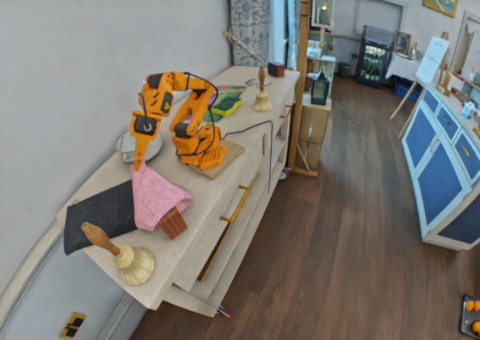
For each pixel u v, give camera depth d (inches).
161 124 27.40
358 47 120.73
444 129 37.65
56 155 16.80
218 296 34.46
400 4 79.49
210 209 16.51
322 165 67.40
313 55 89.21
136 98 25.84
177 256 13.66
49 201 16.79
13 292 10.86
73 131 18.22
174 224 13.73
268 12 43.85
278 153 49.50
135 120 10.72
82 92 17.76
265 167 46.33
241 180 23.71
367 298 35.70
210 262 30.16
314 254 45.81
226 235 34.95
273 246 48.57
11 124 10.85
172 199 13.32
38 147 14.43
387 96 110.78
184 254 14.01
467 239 30.98
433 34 79.61
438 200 36.66
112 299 28.59
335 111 94.41
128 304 31.69
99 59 18.14
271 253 47.29
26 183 13.69
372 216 51.04
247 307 38.42
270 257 46.56
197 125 16.02
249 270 44.65
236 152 20.72
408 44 92.18
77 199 18.04
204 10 31.36
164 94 11.18
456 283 30.26
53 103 14.79
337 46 128.55
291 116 54.19
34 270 14.27
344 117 89.99
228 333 34.46
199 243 17.35
